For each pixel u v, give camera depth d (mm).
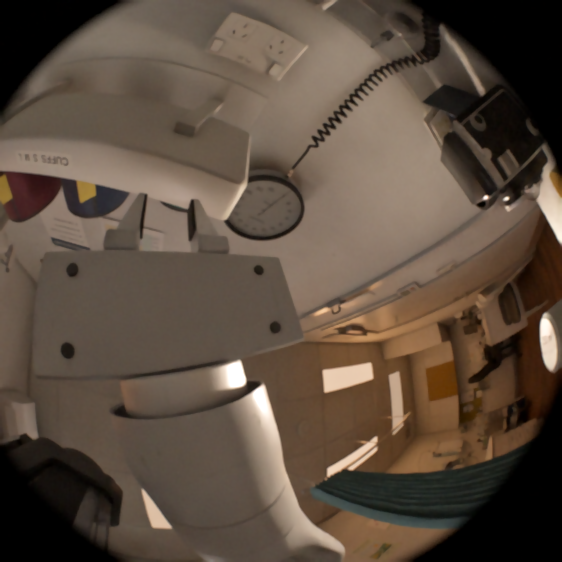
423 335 2127
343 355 2162
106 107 88
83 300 50
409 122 195
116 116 91
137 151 93
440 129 128
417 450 1732
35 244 365
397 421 2207
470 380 1573
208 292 83
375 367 2447
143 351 57
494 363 1187
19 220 98
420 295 963
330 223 455
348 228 470
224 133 163
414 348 2200
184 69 137
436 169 265
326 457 1366
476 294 1120
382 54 91
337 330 1470
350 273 683
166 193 131
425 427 2261
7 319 309
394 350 2500
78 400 651
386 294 891
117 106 97
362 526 548
